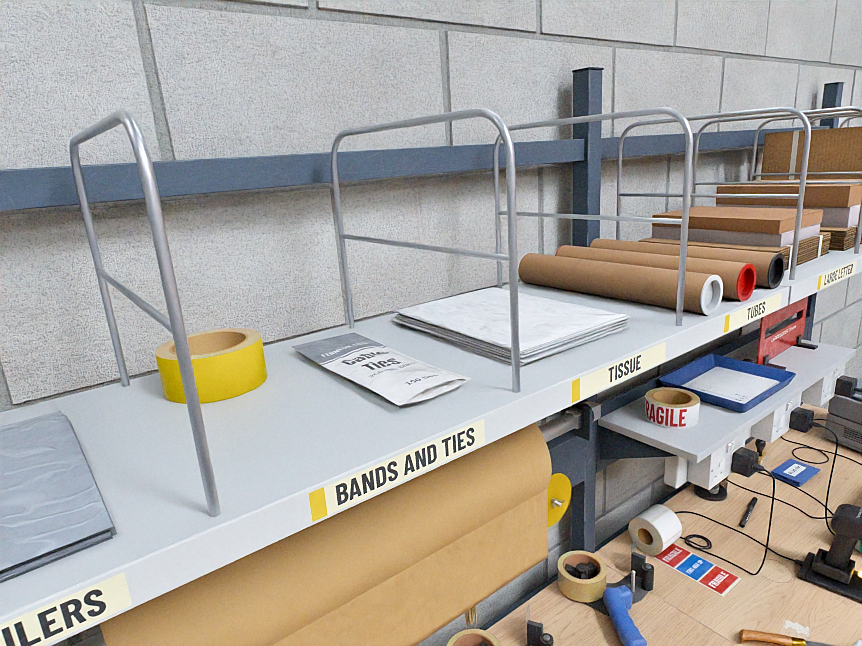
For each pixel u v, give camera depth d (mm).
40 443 486
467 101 964
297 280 837
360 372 594
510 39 996
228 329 657
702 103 1402
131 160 679
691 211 1144
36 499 400
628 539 1382
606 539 1434
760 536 1361
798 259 997
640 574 1252
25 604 315
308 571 533
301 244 830
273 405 557
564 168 1143
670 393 1253
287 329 841
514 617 1173
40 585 329
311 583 533
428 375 560
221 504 397
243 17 727
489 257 535
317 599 539
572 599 1201
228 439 492
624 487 1517
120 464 462
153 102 686
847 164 1302
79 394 620
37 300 648
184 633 469
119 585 338
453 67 934
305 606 532
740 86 1497
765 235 974
